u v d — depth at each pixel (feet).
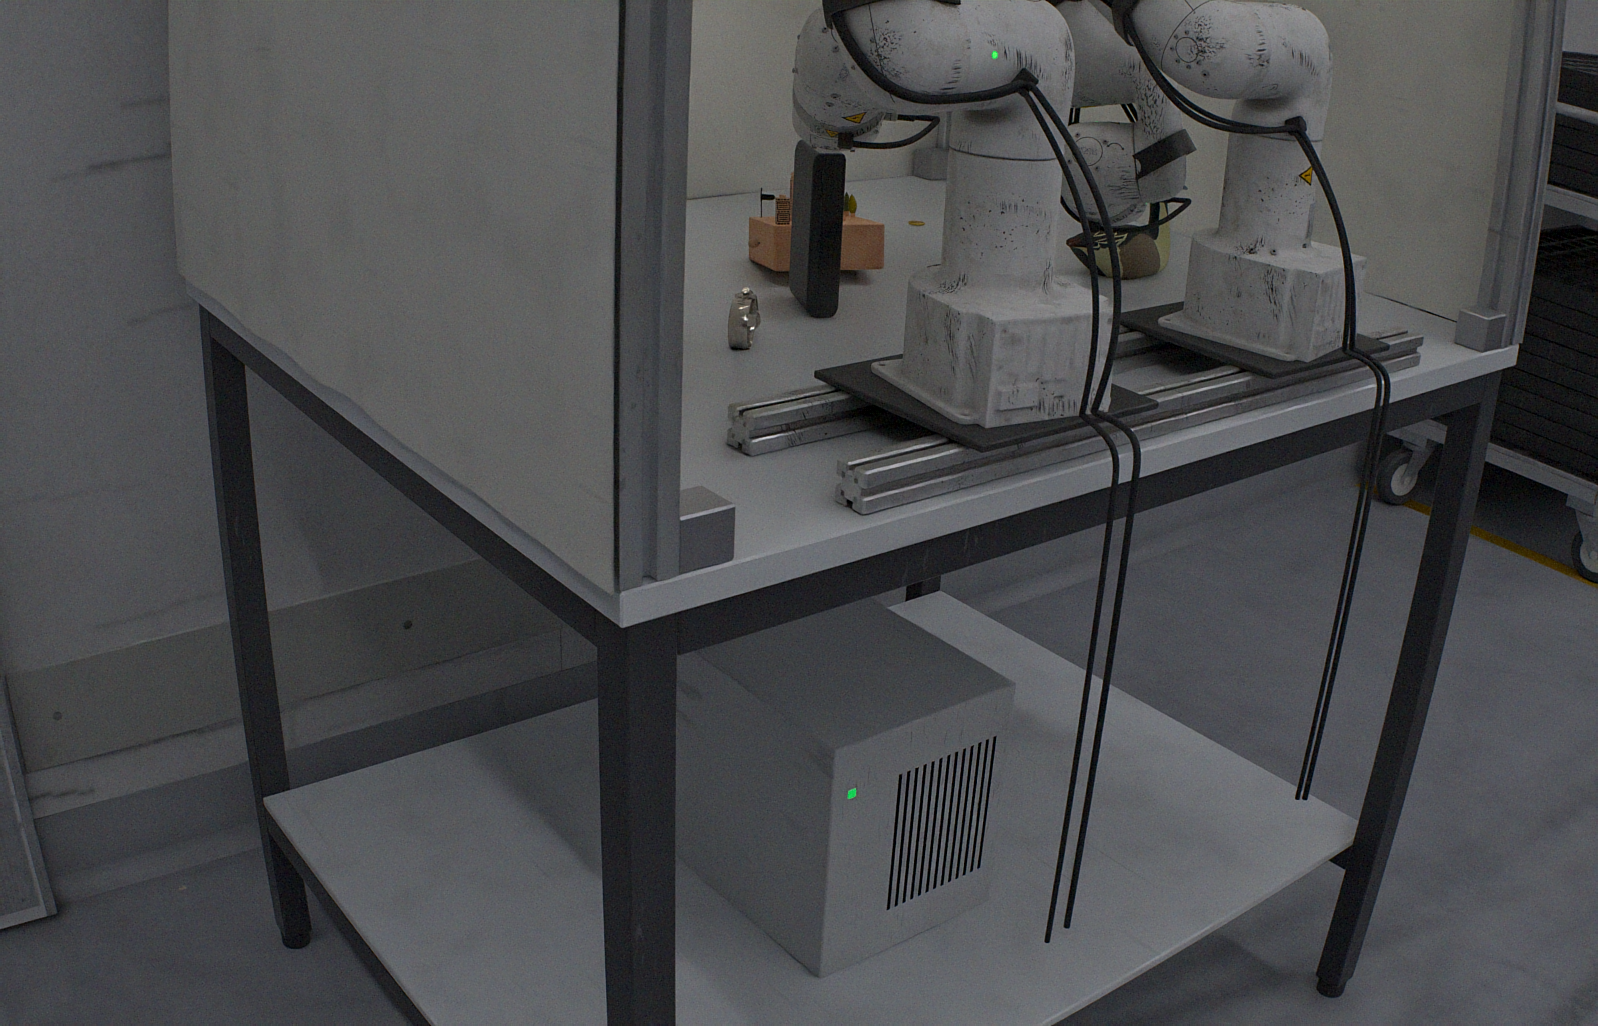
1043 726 6.408
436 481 3.510
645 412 2.848
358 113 3.437
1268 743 7.780
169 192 5.464
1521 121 4.579
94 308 5.430
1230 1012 5.855
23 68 4.925
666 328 2.776
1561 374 9.604
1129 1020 5.817
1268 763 7.601
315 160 3.696
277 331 4.182
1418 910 6.458
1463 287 5.031
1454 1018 5.763
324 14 3.514
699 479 3.445
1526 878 6.654
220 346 4.952
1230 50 3.738
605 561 2.899
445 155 3.112
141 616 5.965
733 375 4.111
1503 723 7.994
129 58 5.174
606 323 2.717
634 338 2.742
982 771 5.010
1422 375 4.507
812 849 4.752
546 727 6.227
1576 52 10.728
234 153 4.197
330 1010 5.626
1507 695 8.286
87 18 5.013
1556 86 4.547
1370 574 9.734
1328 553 10.014
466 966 4.837
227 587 5.352
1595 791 7.338
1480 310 4.776
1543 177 4.646
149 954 5.794
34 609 5.653
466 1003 4.670
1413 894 6.570
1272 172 4.052
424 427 3.457
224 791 6.455
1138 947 5.077
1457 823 7.096
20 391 5.344
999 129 3.402
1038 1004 4.801
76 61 5.048
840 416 3.726
